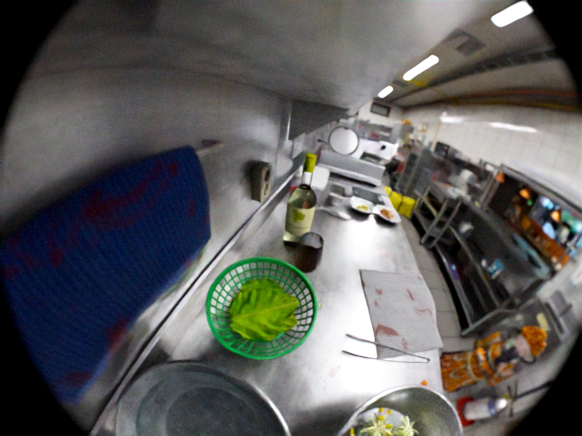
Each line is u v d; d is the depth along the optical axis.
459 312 1.098
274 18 0.053
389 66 0.088
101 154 0.093
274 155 0.594
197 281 0.313
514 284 0.672
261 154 0.487
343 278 0.480
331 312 0.381
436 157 2.418
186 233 0.175
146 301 0.123
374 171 1.170
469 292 1.114
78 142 0.064
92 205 0.067
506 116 0.886
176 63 0.111
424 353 0.268
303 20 0.054
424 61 1.347
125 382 0.094
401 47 0.056
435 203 2.113
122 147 0.115
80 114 0.056
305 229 0.485
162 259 0.141
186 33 0.057
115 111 0.091
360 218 0.793
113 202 0.084
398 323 0.350
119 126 0.103
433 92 2.295
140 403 0.080
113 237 0.083
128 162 0.129
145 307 0.121
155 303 0.200
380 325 0.349
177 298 0.258
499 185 1.266
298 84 0.252
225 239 0.415
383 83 0.134
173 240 0.154
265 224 0.647
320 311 0.381
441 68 1.309
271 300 0.358
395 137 4.474
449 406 0.096
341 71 0.135
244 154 0.393
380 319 0.364
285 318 0.321
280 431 0.106
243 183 0.434
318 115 0.583
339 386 0.225
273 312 0.335
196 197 0.180
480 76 0.905
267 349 0.266
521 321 0.437
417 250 1.942
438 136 2.663
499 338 0.377
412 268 0.539
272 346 0.279
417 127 3.716
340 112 0.554
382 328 0.341
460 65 0.986
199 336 0.271
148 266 0.124
